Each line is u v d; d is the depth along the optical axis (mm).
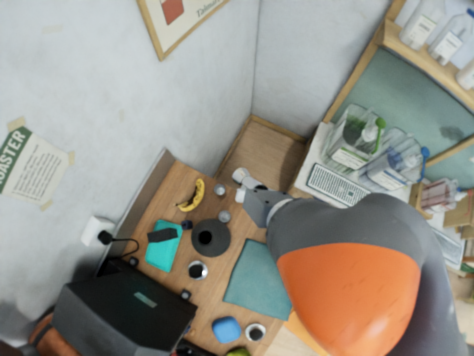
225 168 1739
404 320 107
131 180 644
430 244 143
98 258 611
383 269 124
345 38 787
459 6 333
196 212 799
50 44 213
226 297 701
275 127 1800
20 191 266
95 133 416
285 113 1572
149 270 729
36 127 262
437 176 1142
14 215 263
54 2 173
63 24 213
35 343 268
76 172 404
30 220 306
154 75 510
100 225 515
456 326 112
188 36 543
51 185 341
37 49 196
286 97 1400
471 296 1181
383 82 856
